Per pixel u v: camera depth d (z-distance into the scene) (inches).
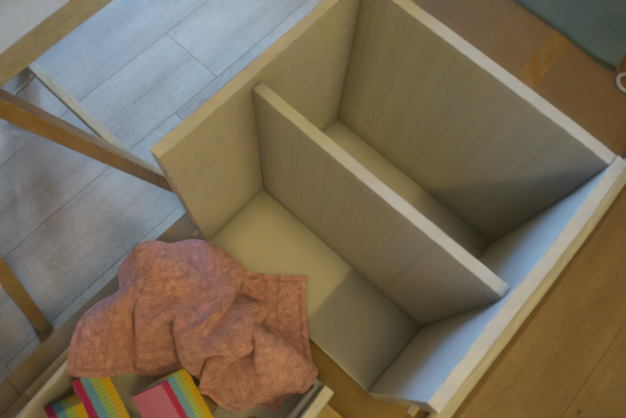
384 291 33.01
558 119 22.90
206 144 23.79
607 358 43.43
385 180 36.60
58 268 43.63
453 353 20.81
